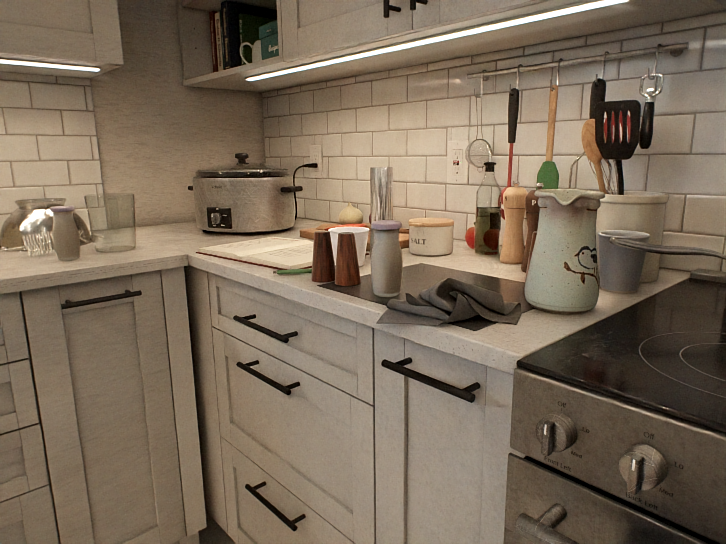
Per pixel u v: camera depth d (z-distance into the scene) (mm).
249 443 1292
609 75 1114
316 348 1026
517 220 1138
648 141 1019
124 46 1736
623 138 901
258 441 1270
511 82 1284
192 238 1568
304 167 1962
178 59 1860
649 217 947
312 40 1315
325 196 1895
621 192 957
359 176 1744
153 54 1801
